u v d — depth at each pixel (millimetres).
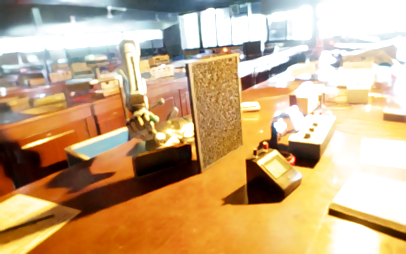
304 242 549
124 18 12701
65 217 717
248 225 617
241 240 574
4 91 4026
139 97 1109
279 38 8531
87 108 2359
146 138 954
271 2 8008
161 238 606
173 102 3226
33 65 11615
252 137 1148
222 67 898
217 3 8930
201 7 9417
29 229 682
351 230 566
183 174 891
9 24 9501
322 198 684
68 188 879
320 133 931
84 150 1993
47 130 2095
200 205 713
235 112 990
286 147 1011
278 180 714
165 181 858
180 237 602
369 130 1084
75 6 9560
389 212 588
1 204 818
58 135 2169
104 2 8949
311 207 655
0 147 1869
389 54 2215
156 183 852
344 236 552
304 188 737
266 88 2139
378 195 650
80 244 613
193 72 795
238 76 971
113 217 701
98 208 748
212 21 11678
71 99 2647
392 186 679
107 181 899
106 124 2515
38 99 2458
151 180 874
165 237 607
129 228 651
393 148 902
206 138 884
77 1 8833
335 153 920
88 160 1092
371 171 783
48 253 595
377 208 605
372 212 594
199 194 765
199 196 755
